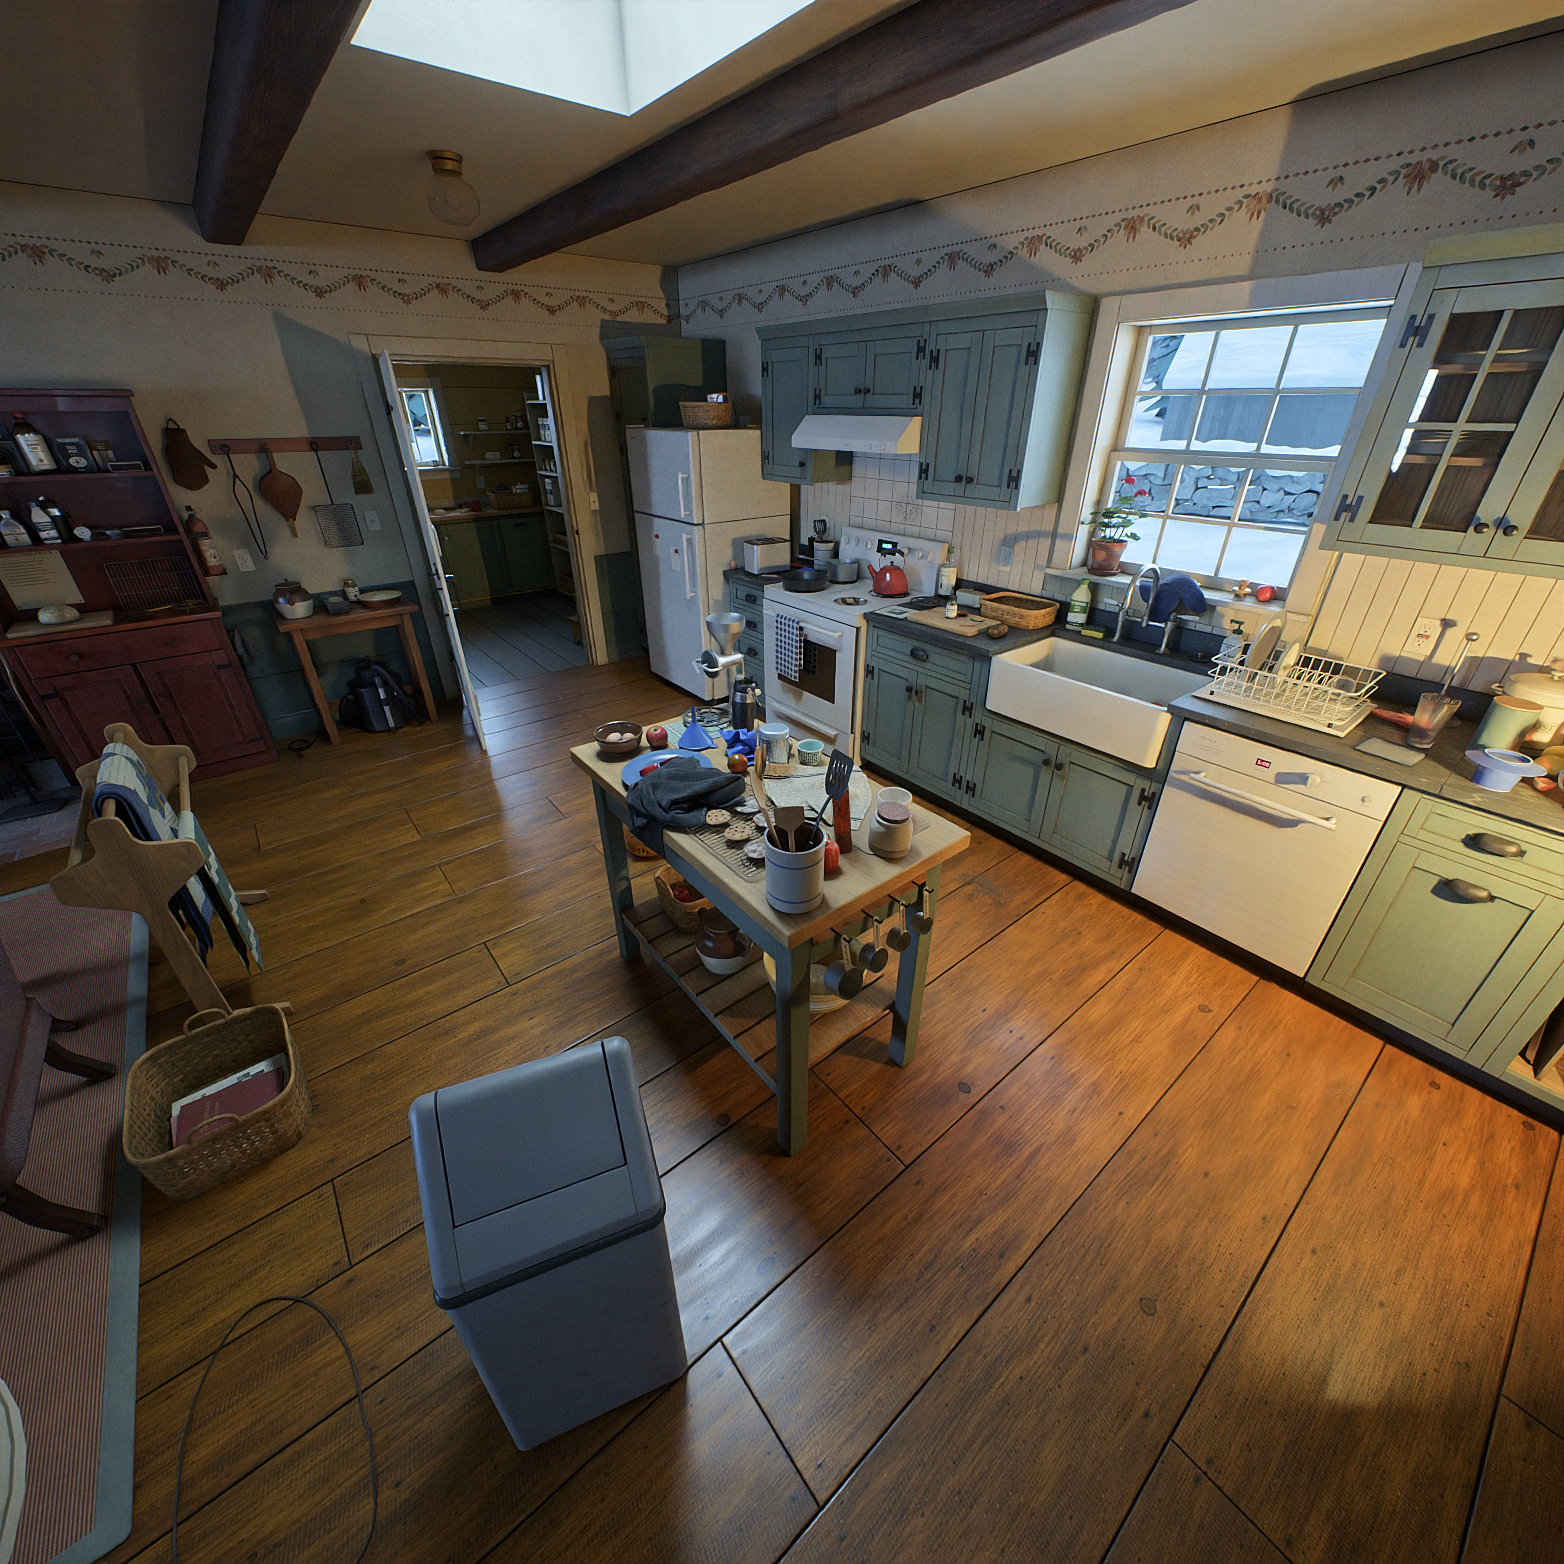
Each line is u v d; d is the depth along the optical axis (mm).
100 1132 1902
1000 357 2712
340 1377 1427
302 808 3438
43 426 3096
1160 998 2336
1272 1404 1388
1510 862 1780
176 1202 1740
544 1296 1104
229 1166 1769
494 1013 2281
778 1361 1451
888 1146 1871
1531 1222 1697
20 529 3055
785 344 3585
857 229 3397
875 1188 1771
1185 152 2310
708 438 3767
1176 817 2433
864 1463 1311
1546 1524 1239
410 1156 1847
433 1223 1018
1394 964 2063
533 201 3085
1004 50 1469
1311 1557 1204
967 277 3034
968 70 1554
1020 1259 1624
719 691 4502
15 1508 401
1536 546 1758
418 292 3767
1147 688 2804
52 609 3147
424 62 1821
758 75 1904
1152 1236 1668
